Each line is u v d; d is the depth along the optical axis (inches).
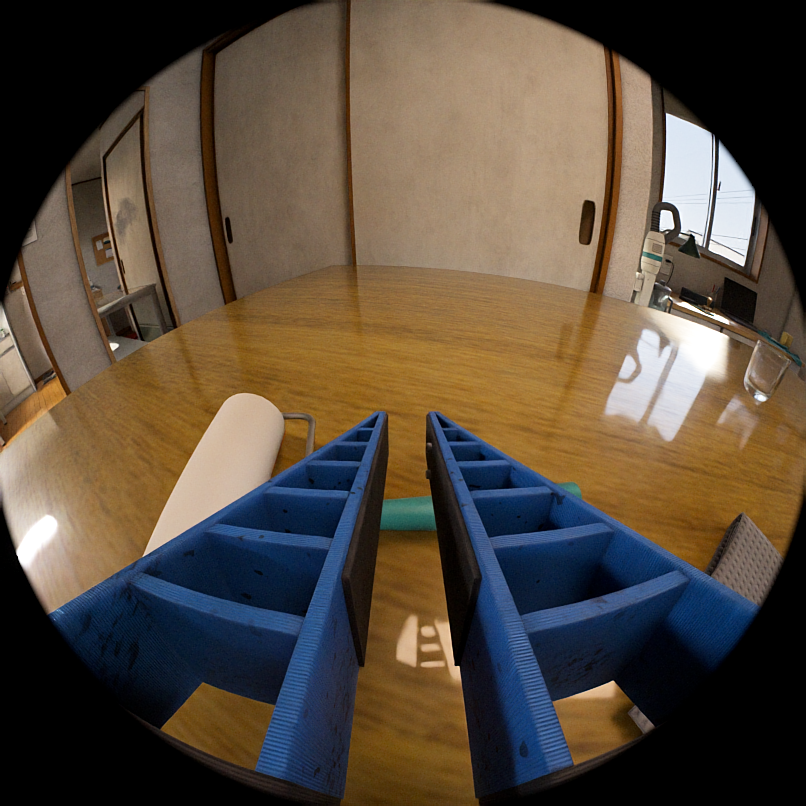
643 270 29.92
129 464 7.67
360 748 2.64
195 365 13.81
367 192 33.70
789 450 6.60
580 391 11.20
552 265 30.86
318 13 16.72
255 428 6.69
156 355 15.56
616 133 17.73
